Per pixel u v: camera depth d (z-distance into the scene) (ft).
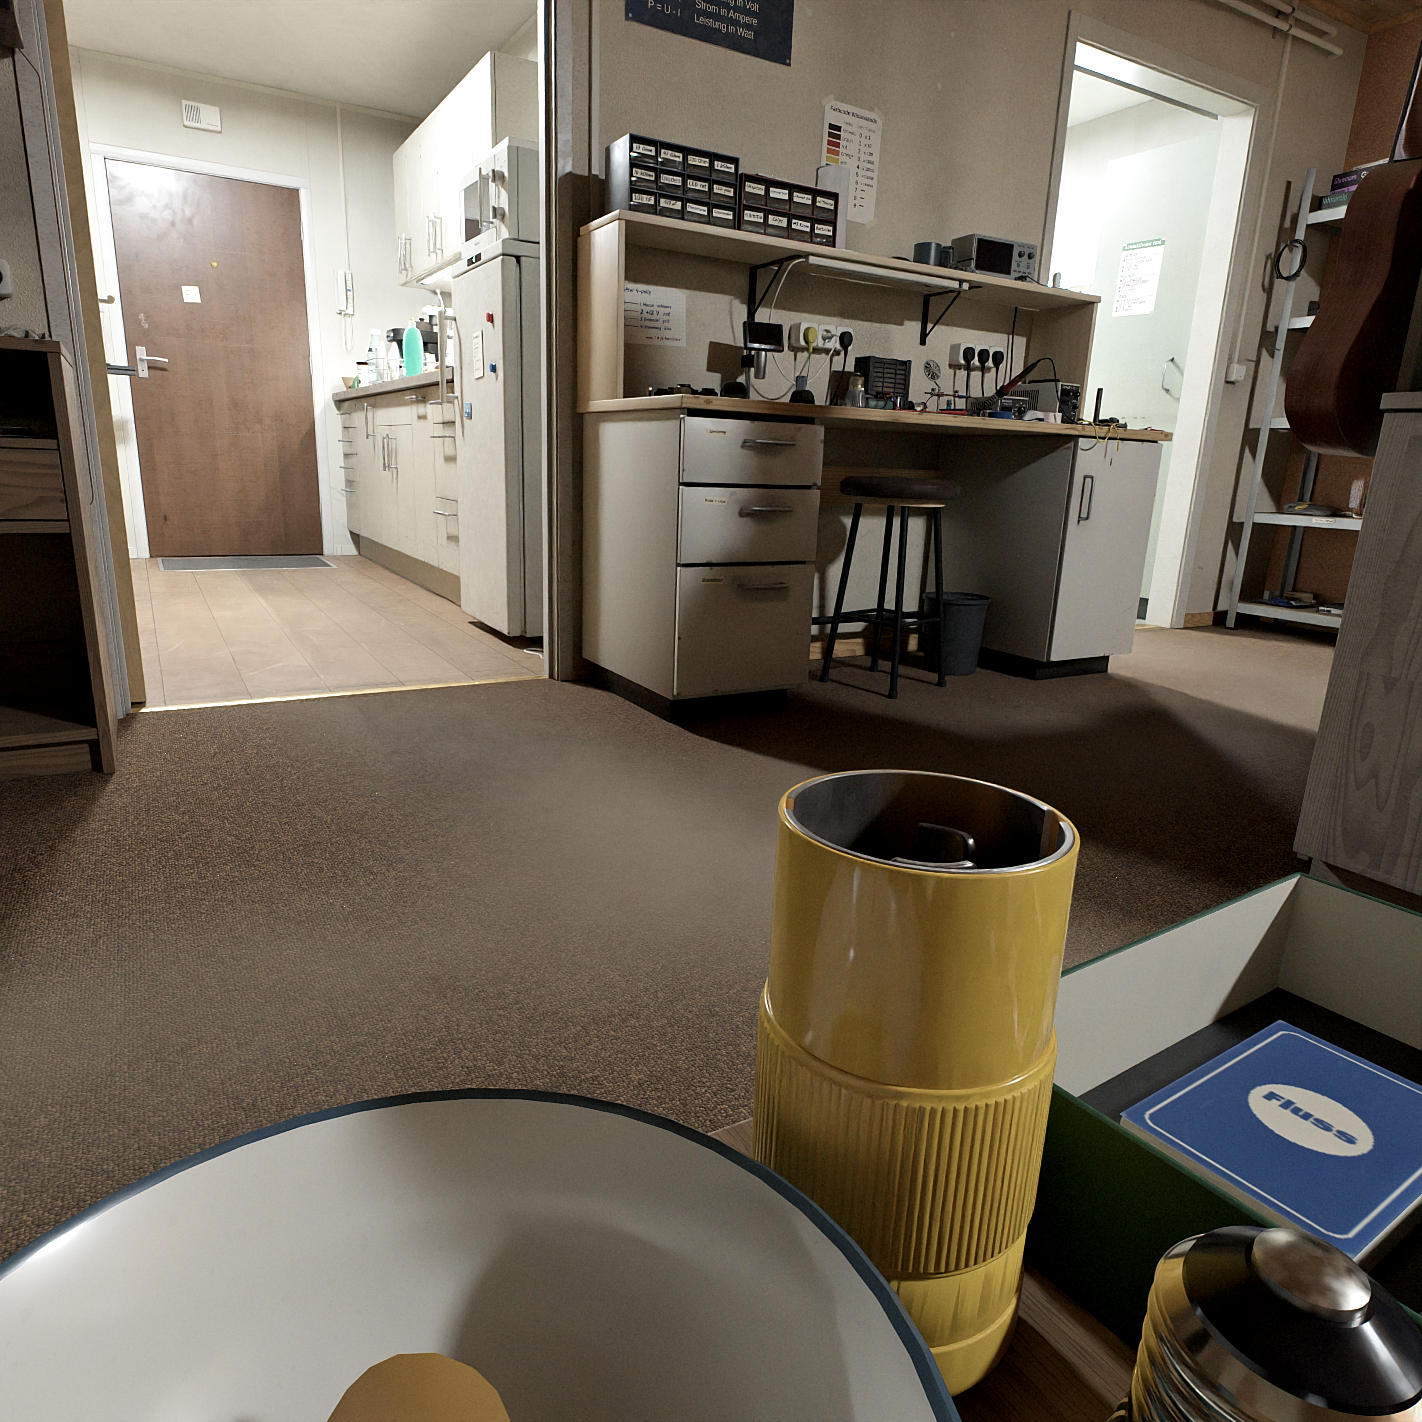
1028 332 10.881
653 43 8.012
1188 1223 0.635
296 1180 0.586
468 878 4.745
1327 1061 0.943
